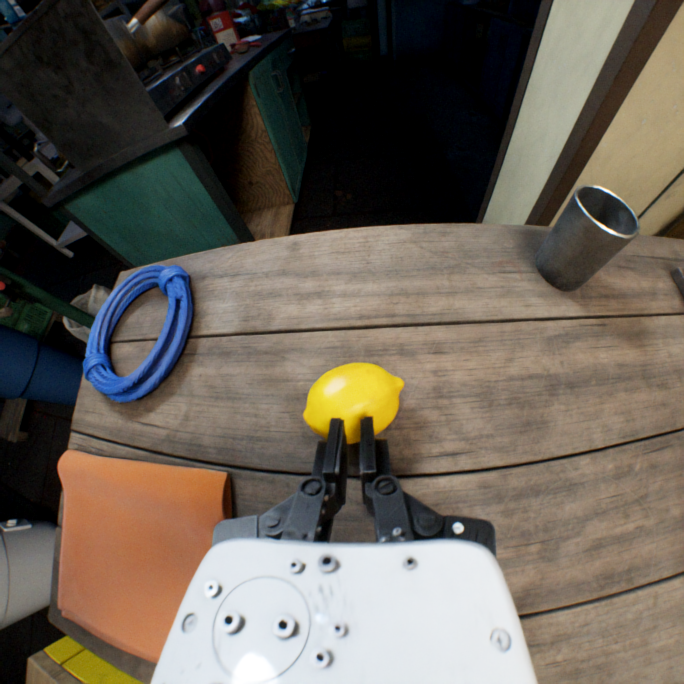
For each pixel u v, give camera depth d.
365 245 0.260
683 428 0.146
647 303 0.187
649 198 0.283
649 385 0.159
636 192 0.282
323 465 0.106
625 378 0.167
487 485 0.161
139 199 0.603
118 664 0.118
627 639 0.087
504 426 0.175
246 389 0.217
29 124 0.912
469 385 0.192
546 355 0.190
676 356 0.161
